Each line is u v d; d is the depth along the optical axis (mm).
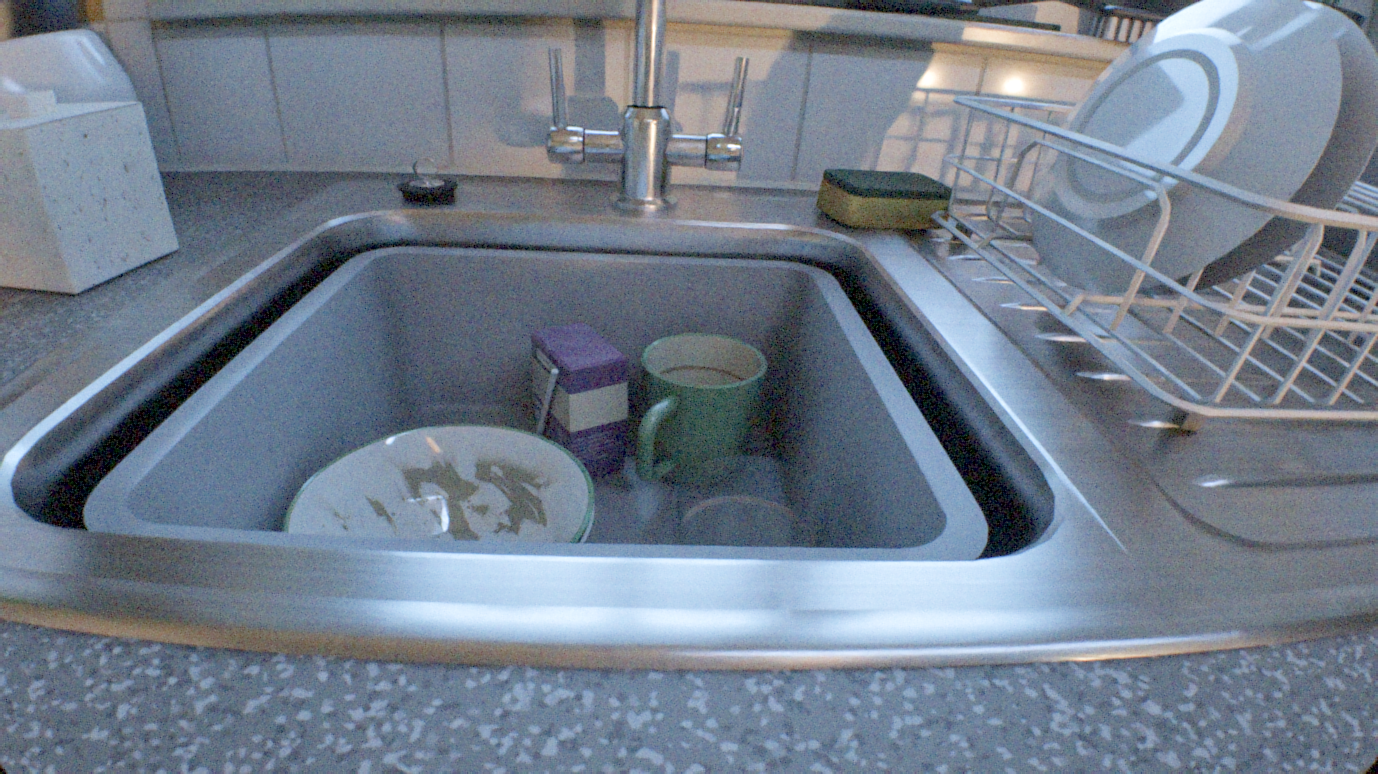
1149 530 214
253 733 137
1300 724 147
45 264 329
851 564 195
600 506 448
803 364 478
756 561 195
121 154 350
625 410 452
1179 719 151
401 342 506
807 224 519
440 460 406
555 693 155
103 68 418
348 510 368
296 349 368
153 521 250
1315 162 257
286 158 610
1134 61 360
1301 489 246
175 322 312
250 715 141
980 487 286
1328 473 252
